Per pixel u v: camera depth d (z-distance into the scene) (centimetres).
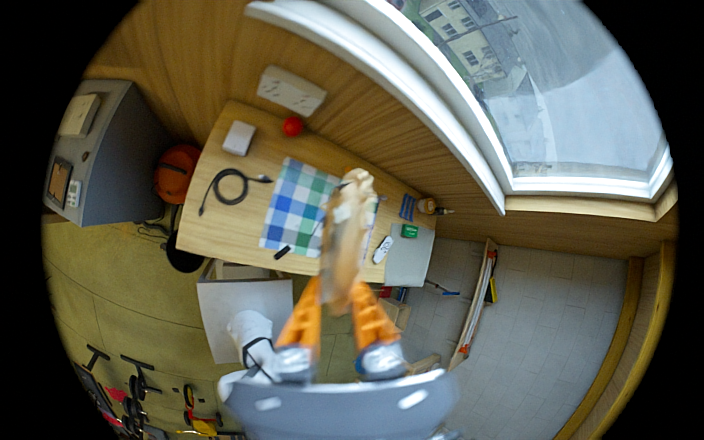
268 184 48.7
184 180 62.4
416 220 87.4
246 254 46.4
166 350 76.8
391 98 33.6
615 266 53.5
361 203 16.3
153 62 14.2
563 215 51.3
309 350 9.2
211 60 22.3
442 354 169.2
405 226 79.6
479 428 95.9
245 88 34.3
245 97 38.1
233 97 37.7
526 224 79.8
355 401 6.3
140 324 65.1
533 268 123.7
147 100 28.6
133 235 67.2
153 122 41.2
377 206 72.4
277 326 67.8
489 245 135.5
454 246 198.1
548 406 56.9
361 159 66.4
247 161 44.3
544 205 56.9
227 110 38.2
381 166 70.1
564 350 73.9
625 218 22.0
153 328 72.8
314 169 56.3
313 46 22.4
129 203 42.1
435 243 219.5
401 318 179.1
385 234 76.1
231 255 43.9
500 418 87.1
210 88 32.3
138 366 51.6
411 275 88.5
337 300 18.0
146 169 50.5
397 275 82.3
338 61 25.8
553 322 93.3
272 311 66.6
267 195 48.8
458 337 162.9
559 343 80.9
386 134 48.0
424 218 91.1
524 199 65.3
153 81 21.1
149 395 48.9
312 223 57.6
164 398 60.2
